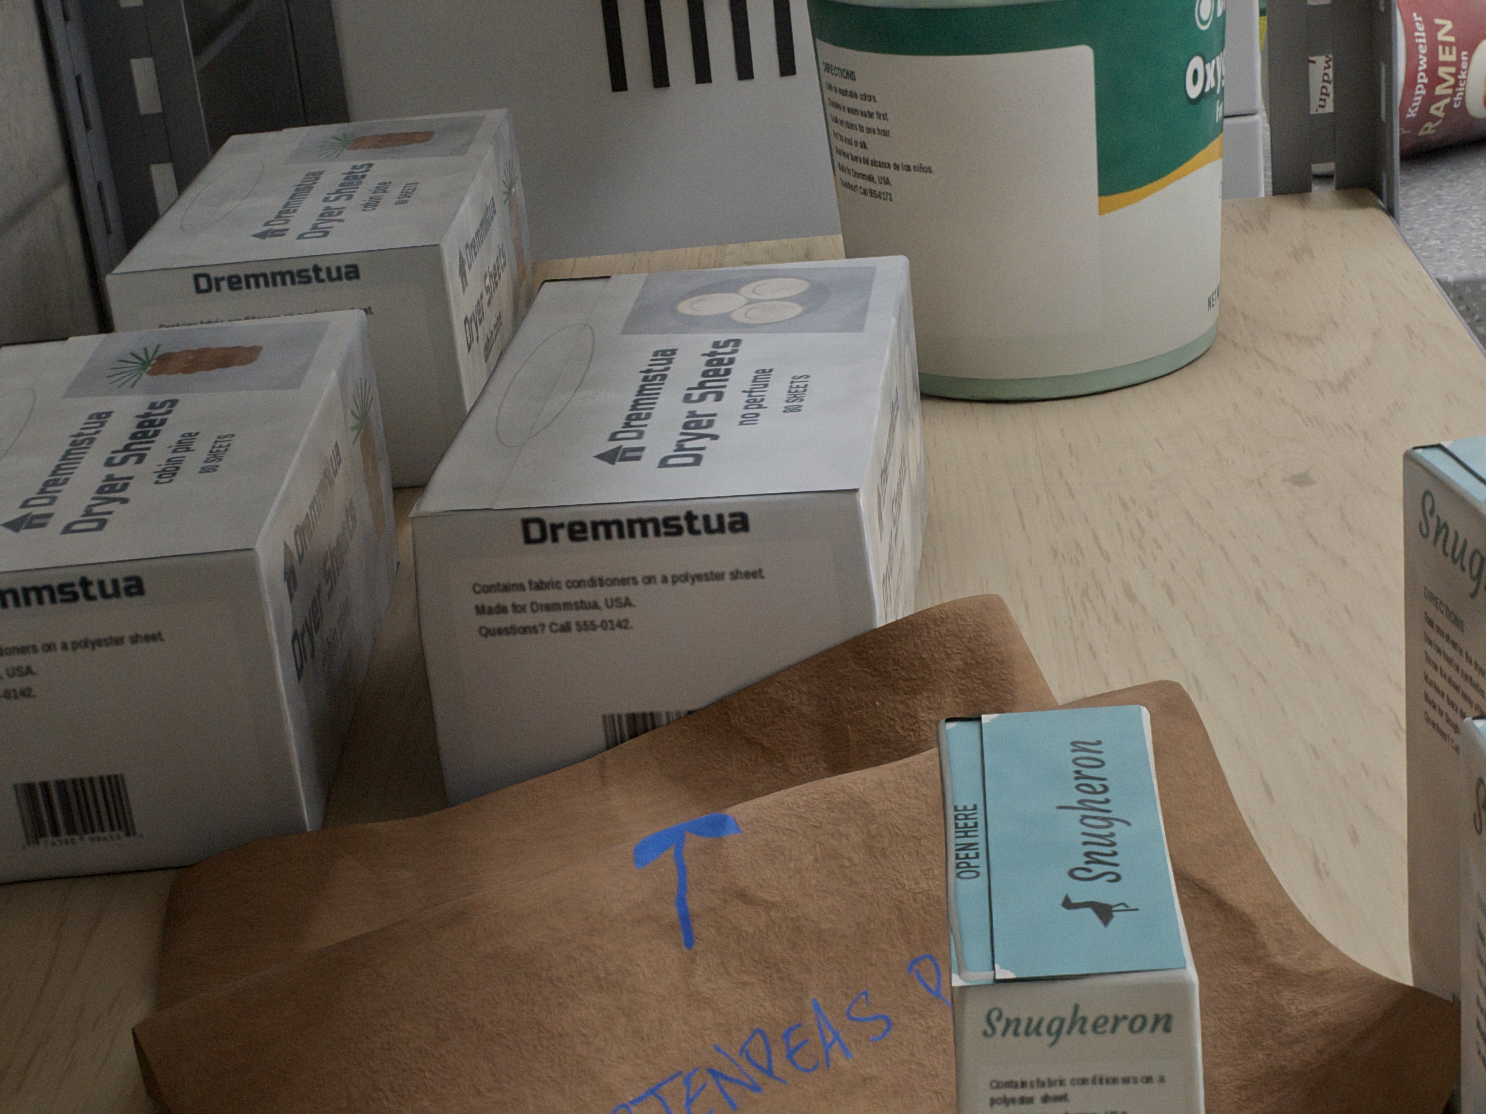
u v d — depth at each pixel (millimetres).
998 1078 291
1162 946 289
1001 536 696
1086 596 655
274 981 444
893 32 753
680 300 674
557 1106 438
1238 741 577
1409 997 438
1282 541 674
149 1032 440
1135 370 788
